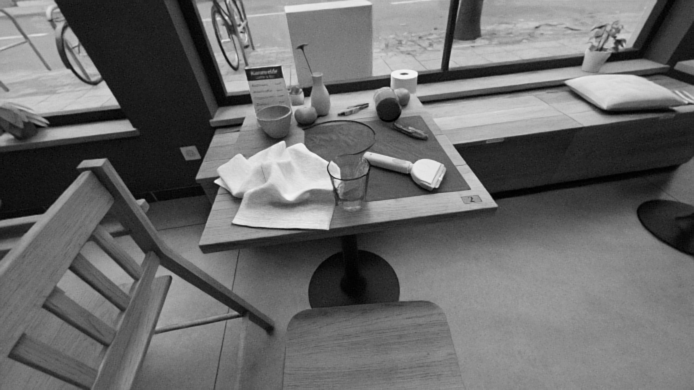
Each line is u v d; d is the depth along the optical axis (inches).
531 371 38.91
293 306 47.85
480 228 58.49
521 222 59.12
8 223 23.86
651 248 52.69
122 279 53.75
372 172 26.82
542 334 42.42
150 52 49.71
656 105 53.80
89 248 60.06
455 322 44.42
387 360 24.57
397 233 58.66
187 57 51.11
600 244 53.95
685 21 63.40
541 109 58.85
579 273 49.63
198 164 65.32
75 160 60.06
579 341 41.43
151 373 41.25
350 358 24.84
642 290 46.71
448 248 55.13
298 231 21.73
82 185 19.17
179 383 40.09
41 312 26.37
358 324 27.05
